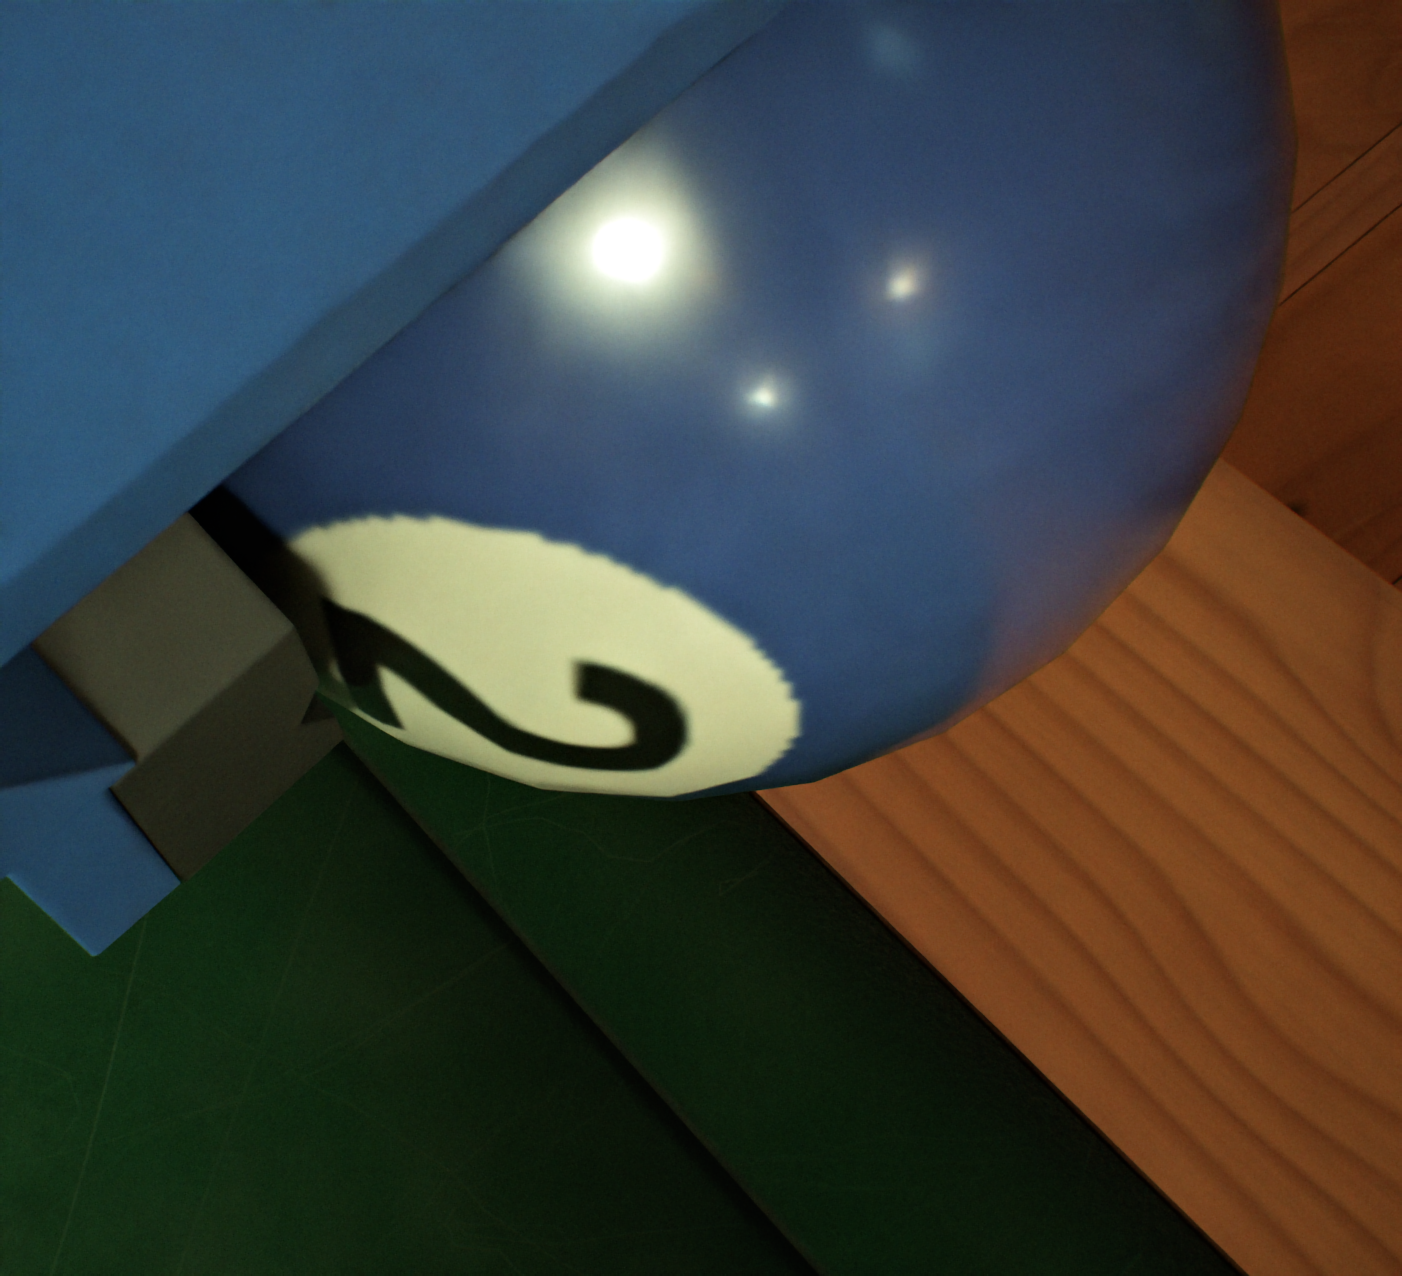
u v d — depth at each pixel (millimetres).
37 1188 415
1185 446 99
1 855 87
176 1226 405
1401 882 331
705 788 109
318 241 52
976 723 360
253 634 92
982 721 360
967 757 357
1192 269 94
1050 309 90
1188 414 98
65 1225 410
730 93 85
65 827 90
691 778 105
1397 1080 318
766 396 88
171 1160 411
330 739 104
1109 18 89
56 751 87
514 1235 389
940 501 92
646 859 368
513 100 54
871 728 103
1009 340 90
